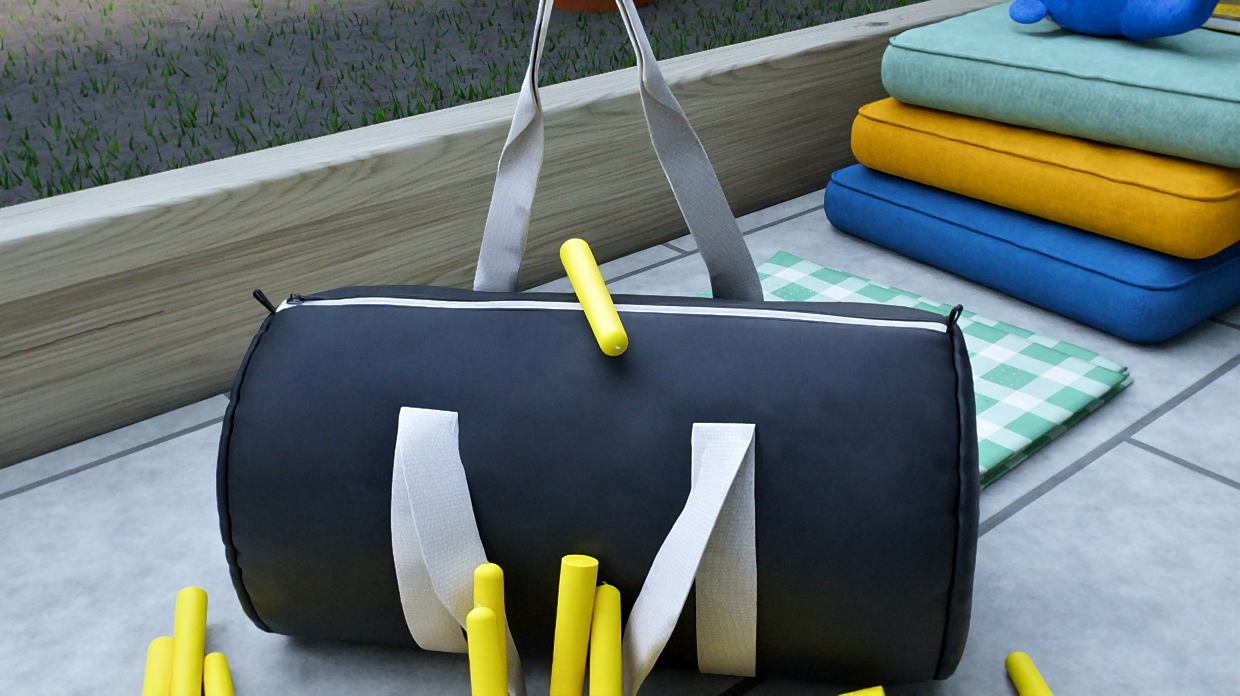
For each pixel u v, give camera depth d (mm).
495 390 692
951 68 1283
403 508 686
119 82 1639
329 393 705
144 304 1101
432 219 1278
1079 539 891
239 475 707
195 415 1117
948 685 755
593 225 1434
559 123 1344
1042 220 1271
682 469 660
